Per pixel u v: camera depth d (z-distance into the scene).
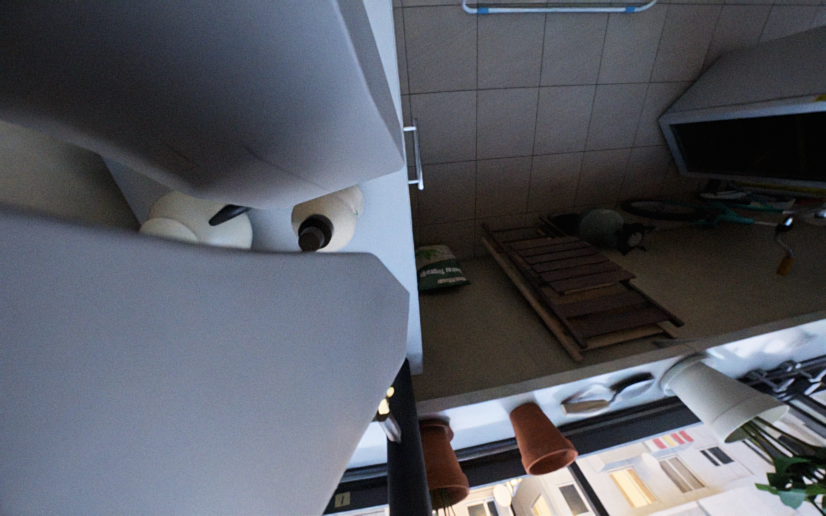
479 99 1.039
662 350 0.510
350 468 0.520
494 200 1.257
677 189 1.365
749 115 0.844
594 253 0.943
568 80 1.041
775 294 0.820
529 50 0.973
